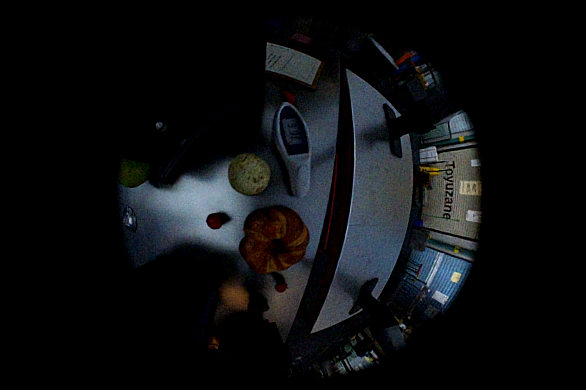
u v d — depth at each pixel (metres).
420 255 1.866
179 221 0.105
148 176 0.072
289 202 0.159
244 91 0.104
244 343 0.094
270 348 0.067
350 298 0.228
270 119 0.140
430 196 1.956
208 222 0.105
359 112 0.183
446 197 1.456
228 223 0.133
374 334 0.114
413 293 1.524
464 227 0.859
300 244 0.134
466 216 0.853
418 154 2.024
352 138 0.185
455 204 1.180
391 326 0.104
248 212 0.142
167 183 0.091
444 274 0.978
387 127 0.222
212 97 0.090
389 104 0.236
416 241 1.809
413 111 0.132
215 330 0.112
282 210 0.134
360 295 0.240
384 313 0.146
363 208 0.195
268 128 0.141
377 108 0.208
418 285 1.514
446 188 1.464
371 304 0.199
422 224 1.901
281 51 0.119
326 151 0.171
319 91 0.160
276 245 0.144
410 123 0.163
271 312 0.161
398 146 0.227
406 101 0.811
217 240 0.128
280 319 0.170
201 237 0.119
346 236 0.186
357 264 0.209
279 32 0.106
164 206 0.093
